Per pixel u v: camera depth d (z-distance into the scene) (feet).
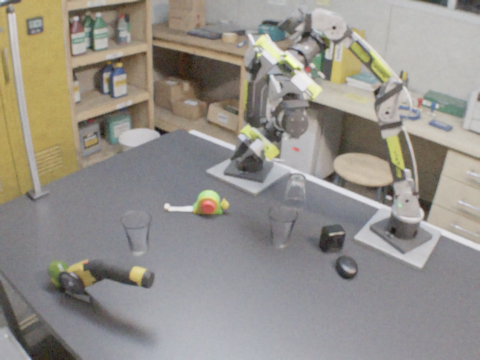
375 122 8.743
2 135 7.119
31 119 7.500
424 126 6.428
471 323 2.995
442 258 3.719
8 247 3.550
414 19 7.515
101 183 4.623
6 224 3.846
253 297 3.255
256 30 10.073
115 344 2.760
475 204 6.086
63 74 7.700
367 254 3.761
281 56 3.168
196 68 11.875
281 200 4.500
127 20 9.070
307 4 8.916
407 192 3.604
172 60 11.740
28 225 3.863
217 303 3.180
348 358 2.747
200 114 10.448
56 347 5.301
